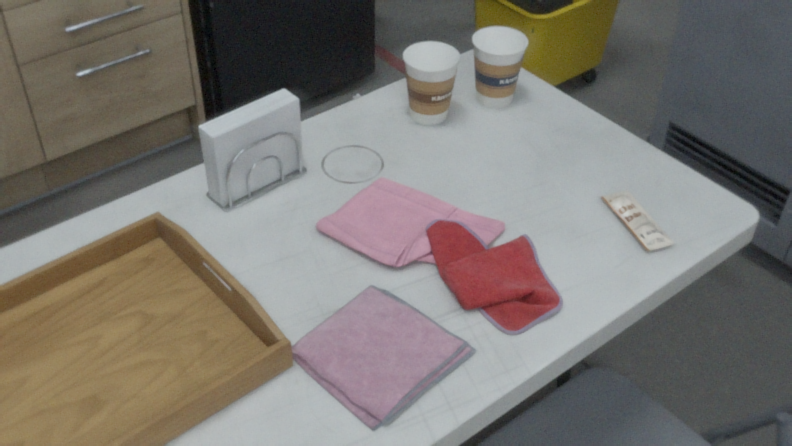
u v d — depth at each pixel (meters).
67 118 2.322
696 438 1.385
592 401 1.439
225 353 1.098
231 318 1.141
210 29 2.436
